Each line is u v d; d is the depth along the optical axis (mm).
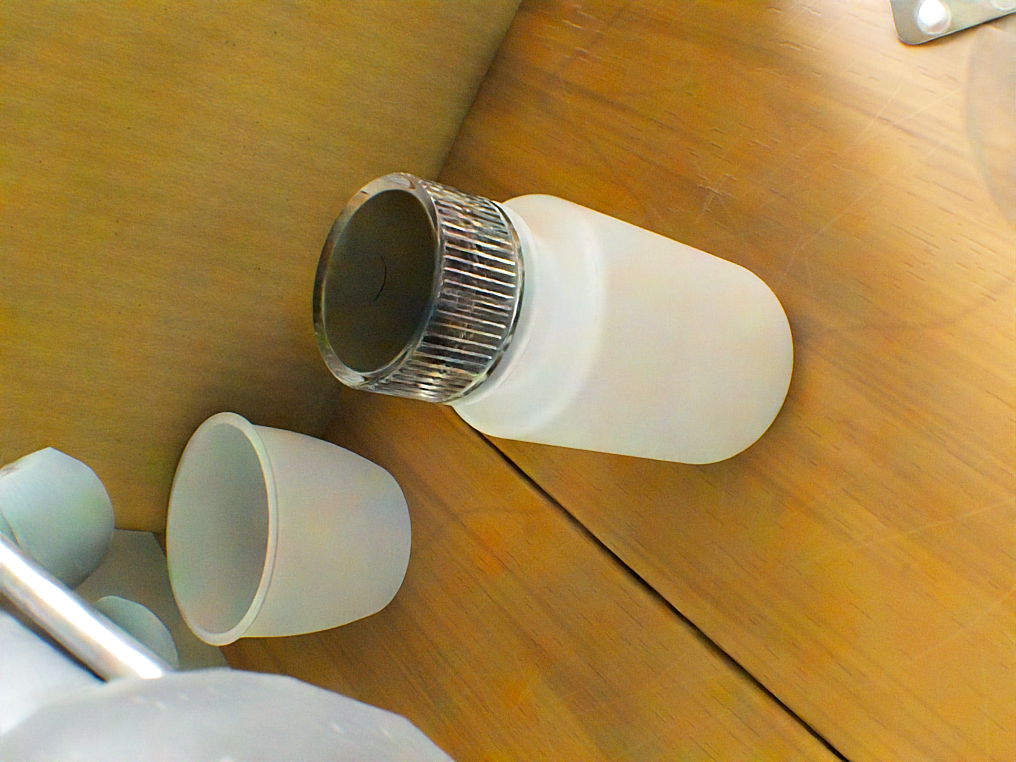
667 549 284
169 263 334
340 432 399
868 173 255
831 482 252
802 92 272
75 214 307
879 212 252
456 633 339
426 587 352
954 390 231
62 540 110
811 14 273
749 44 287
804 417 260
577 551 307
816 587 250
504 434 227
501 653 323
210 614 352
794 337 265
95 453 351
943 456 231
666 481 288
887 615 235
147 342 344
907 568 233
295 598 325
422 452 363
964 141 236
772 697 256
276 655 412
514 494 329
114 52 289
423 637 350
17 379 321
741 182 284
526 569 321
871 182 254
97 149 301
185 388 361
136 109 302
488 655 327
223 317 356
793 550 256
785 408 264
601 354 213
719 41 295
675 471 286
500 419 226
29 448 335
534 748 307
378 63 340
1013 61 227
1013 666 210
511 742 314
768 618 258
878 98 255
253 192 339
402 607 360
